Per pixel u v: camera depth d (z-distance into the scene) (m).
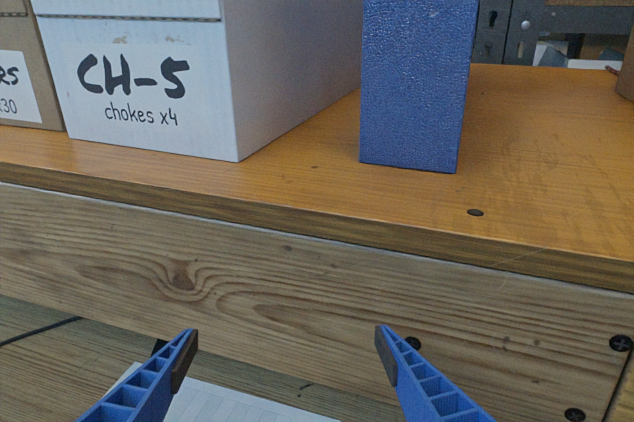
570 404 0.171
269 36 0.231
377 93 0.203
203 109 0.214
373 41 0.194
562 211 0.172
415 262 0.168
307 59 0.282
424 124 0.202
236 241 0.194
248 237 0.191
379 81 0.200
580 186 0.195
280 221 0.181
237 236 0.193
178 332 0.235
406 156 0.211
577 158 0.228
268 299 0.203
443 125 0.199
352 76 0.379
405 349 0.157
